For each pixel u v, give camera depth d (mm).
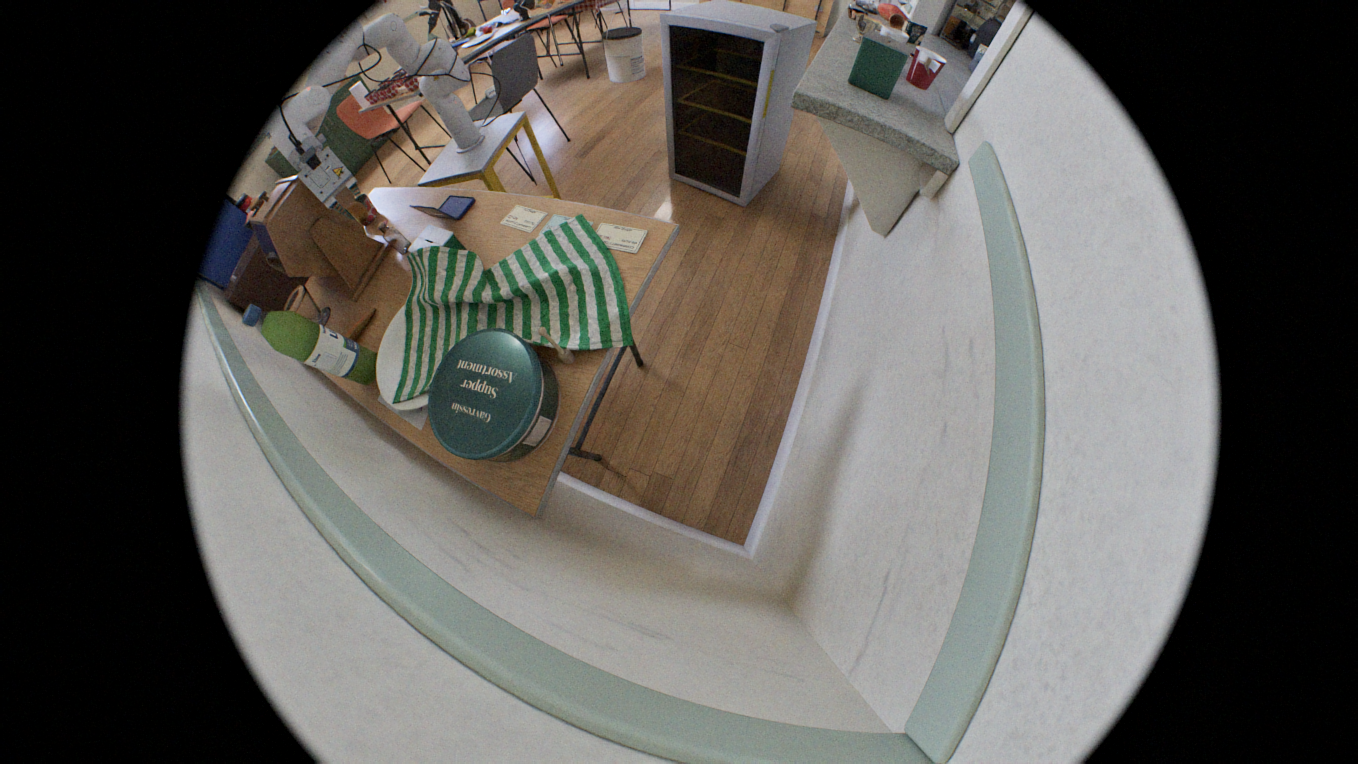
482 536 342
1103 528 109
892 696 220
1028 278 223
